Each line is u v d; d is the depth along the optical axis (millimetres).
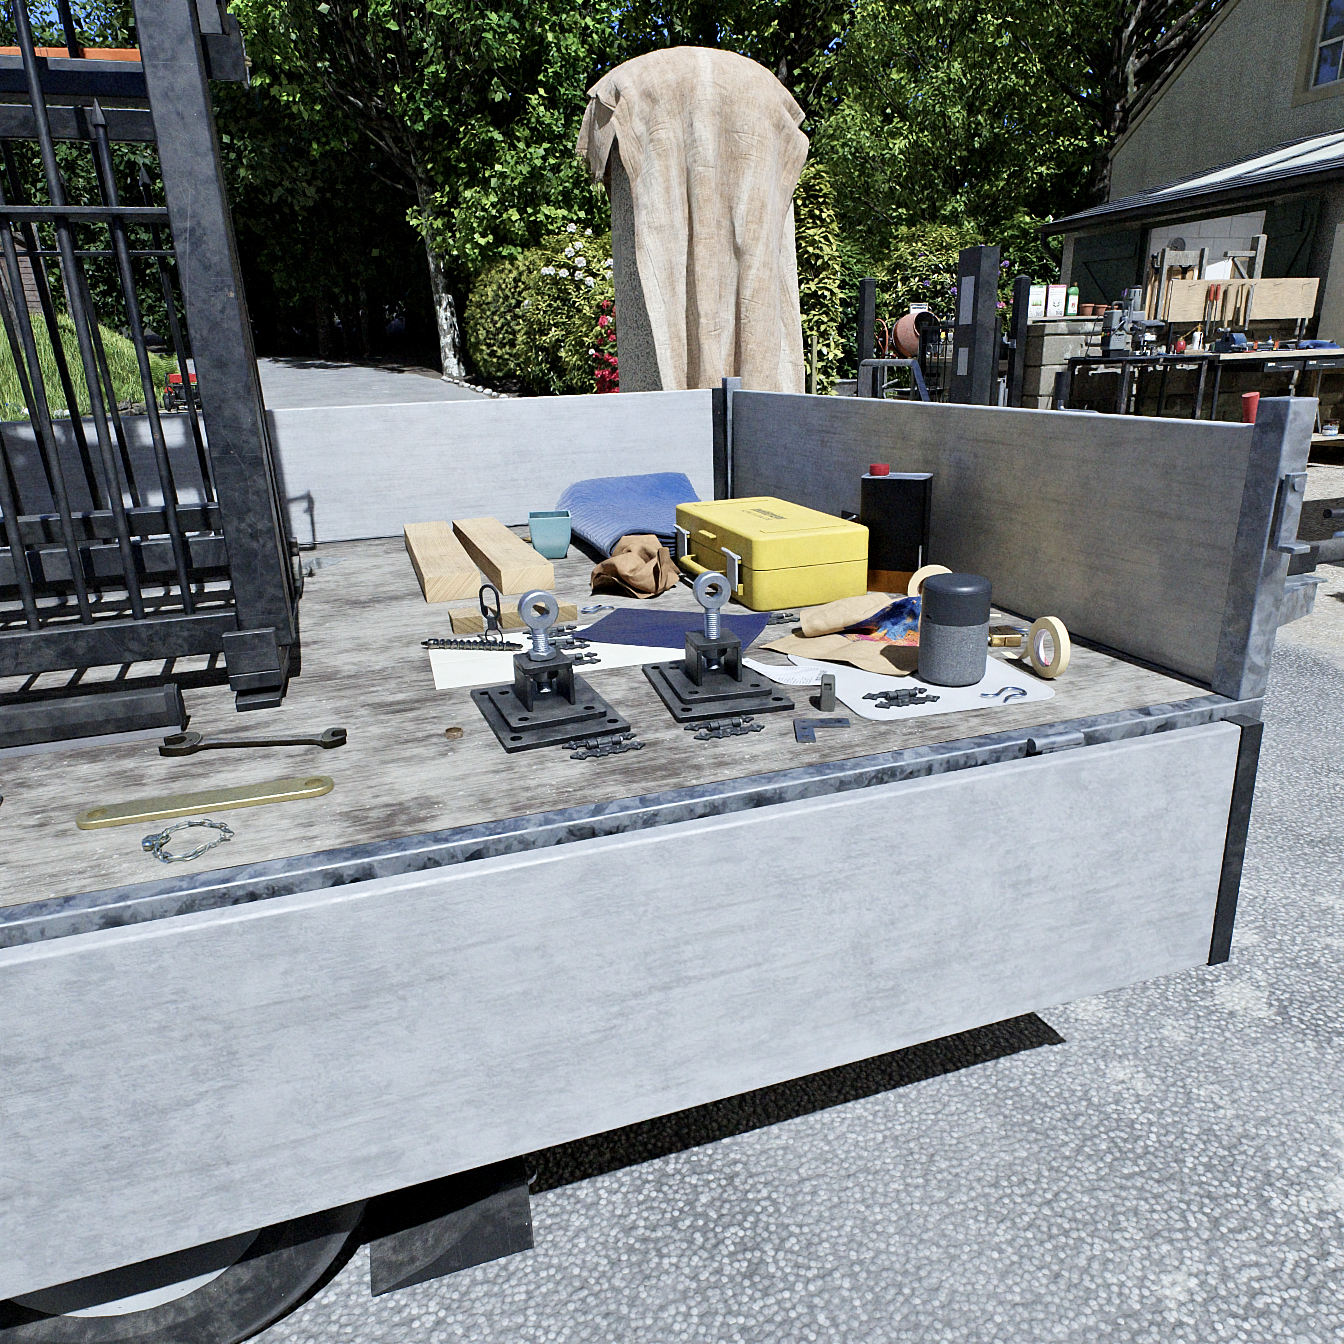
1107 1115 1280
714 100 5104
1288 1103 1289
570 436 2306
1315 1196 1150
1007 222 14773
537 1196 1186
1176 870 1060
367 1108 819
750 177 5265
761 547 1466
